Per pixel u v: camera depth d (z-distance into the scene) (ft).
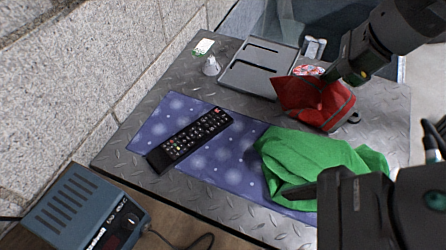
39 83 1.239
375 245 0.681
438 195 0.565
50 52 1.239
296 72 2.200
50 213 1.104
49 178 1.491
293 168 1.634
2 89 1.096
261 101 2.064
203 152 1.791
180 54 2.394
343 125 1.926
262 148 1.651
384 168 1.664
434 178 0.610
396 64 2.624
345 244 0.742
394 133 1.884
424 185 0.613
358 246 0.712
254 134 1.874
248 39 2.501
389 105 2.039
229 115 1.894
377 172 0.772
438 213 0.570
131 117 1.971
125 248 1.208
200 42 2.491
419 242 0.588
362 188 0.783
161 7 1.953
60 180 1.195
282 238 1.470
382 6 1.242
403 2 1.150
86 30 1.394
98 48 1.517
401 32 1.191
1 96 1.102
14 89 1.138
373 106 2.033
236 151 1.792
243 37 3.803
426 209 0.585
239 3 3.201
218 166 1.728
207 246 1.293
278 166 1.678
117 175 1.695
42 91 1.268
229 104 2.047
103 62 1.592
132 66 1.860
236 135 1.872
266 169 1.662
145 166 1.733
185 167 1.725
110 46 1.601
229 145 1.823
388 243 0.660
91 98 1.598
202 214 1.549
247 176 1.684
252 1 3.635
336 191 0.835
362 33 1.423
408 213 0.607
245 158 1.760
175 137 1.777
